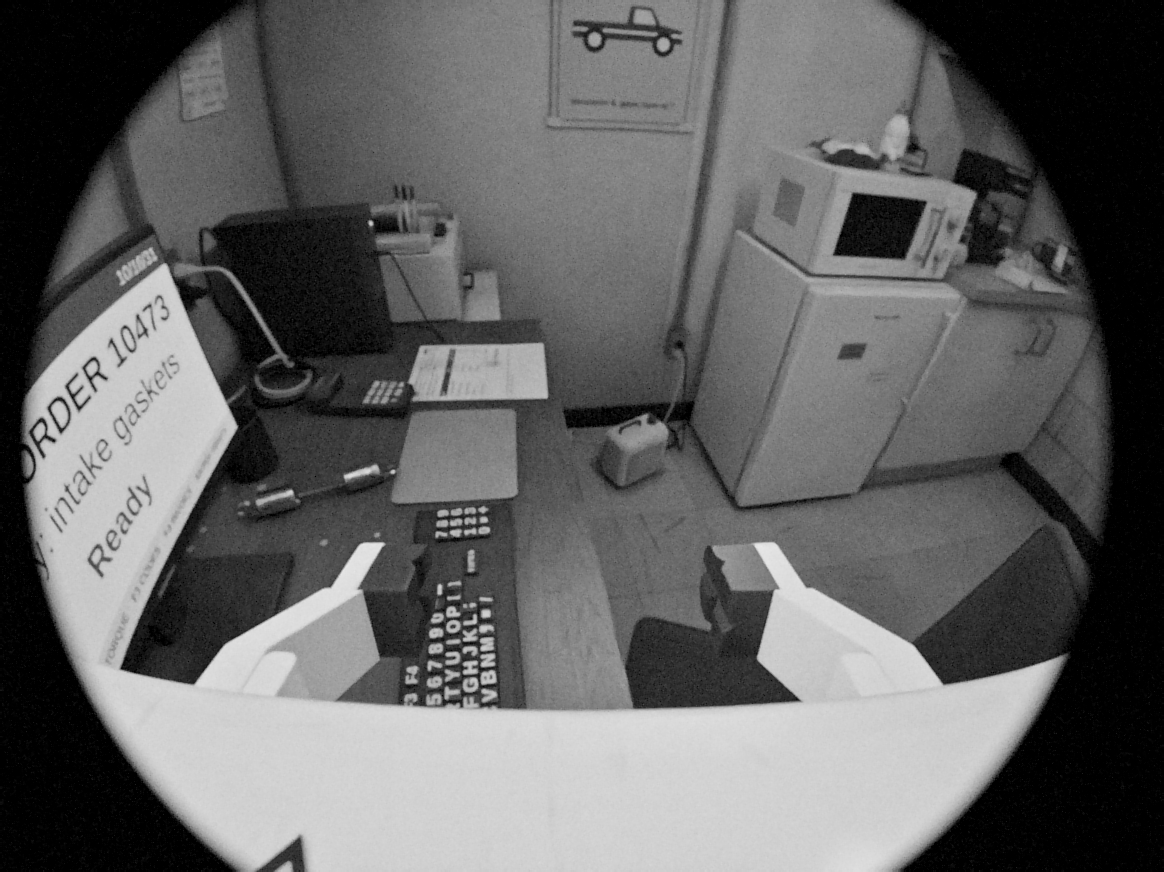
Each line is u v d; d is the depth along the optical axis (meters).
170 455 0.483
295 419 0.848
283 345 0.985
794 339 1.261
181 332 0.512
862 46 1.236
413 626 0.091
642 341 1.810
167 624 0.482
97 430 0.374
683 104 1.304
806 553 1.547
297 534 0.647
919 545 1.575
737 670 0.783
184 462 0.508
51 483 0.310
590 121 1.304
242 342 1.031
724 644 0.091
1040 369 1.469
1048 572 0.460
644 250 1.584
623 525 1.621
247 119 1.029
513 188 1.399
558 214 1.468
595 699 0.494
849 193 1.061
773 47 1.229
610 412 2.004
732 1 1.116
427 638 0.526
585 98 1.263
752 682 0.768
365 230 0.885
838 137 1.416
